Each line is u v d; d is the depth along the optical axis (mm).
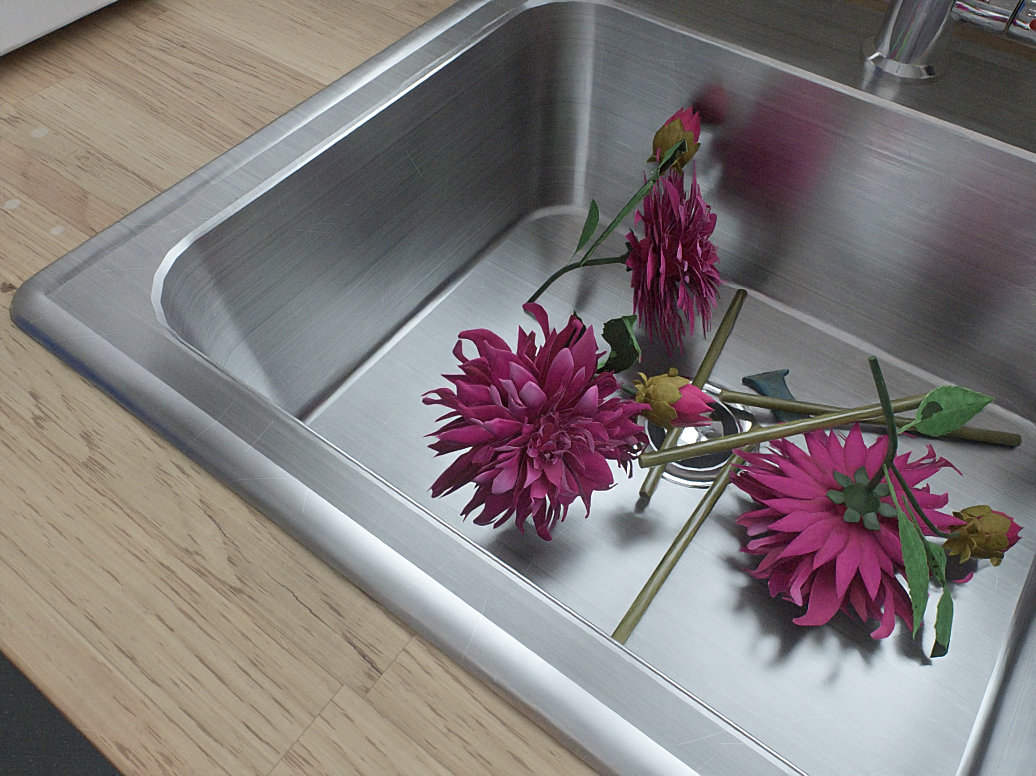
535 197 655
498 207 623
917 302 537
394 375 560
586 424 432
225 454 316
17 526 300
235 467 312
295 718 260
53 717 1118
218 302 426
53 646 273
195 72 484
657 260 506
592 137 615
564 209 666
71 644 274
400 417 538
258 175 422
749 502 502
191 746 255
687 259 513
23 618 279
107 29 511
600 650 273
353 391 551
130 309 364
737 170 557
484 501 438
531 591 285
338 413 539
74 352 346
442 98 506
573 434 434
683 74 537
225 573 290
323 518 300
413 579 286
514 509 473
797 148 521
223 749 254
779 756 255
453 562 291
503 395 430
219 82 478
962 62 497
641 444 526
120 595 285
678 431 521
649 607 460
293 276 466
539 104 595
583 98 595
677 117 533
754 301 607
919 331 549
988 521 449
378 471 512
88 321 359
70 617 280
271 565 292
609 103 587
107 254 385
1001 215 471
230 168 425
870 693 433
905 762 412
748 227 581
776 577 454
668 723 259
